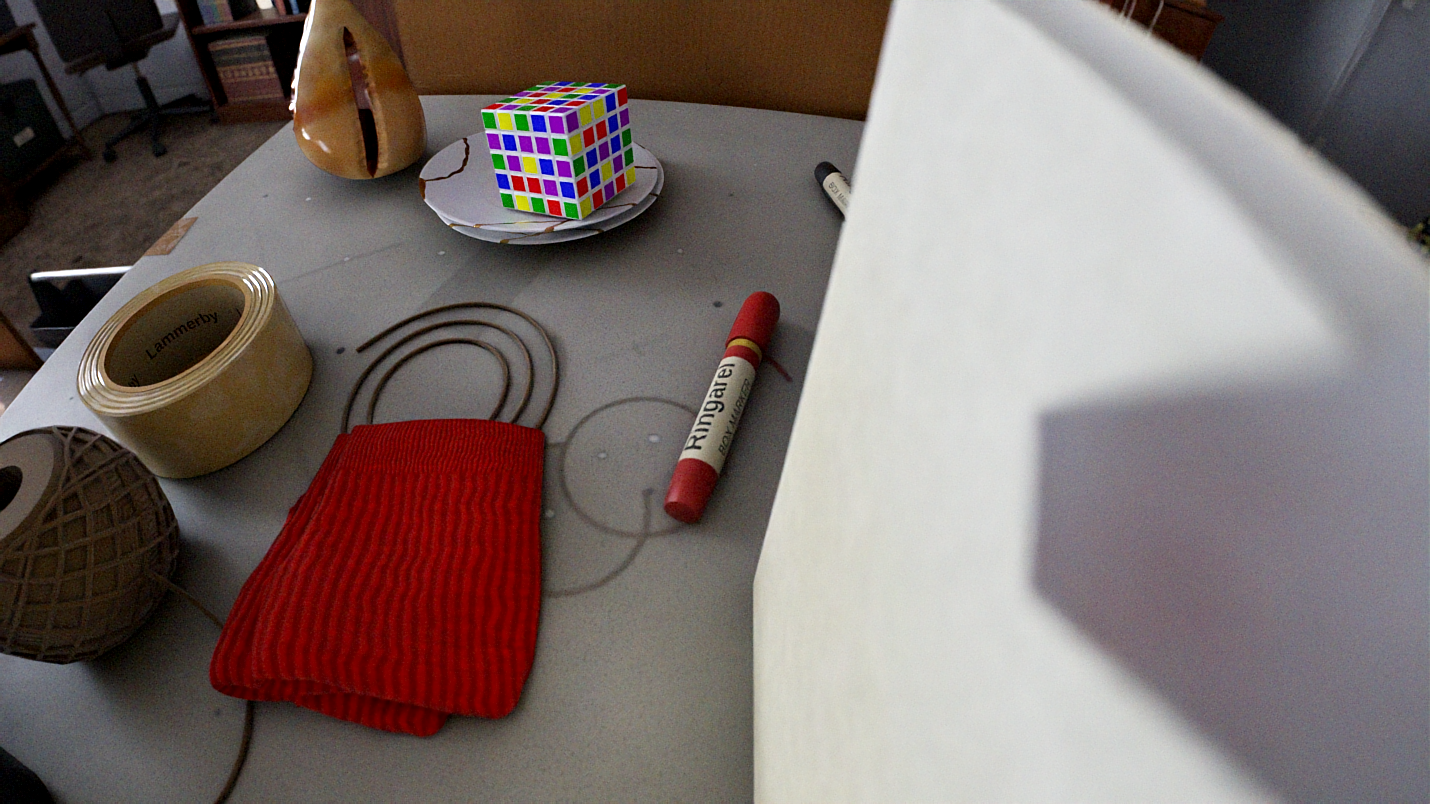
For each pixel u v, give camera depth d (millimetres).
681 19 531
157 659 190
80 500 162
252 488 244
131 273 338
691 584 235
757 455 277
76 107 2151
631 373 305
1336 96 1960
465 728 192
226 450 243
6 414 254
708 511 257
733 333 303
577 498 256
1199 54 1696
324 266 348
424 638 193
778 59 556
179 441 225
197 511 233
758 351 298
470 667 193
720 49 552
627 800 183
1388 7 1625
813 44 542
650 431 282
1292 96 2203
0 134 1565
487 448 250
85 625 161
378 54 363
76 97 2137
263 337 243
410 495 231
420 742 187
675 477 248
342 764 179
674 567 239
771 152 474
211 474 246
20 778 137
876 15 515
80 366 220
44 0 1348
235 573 217
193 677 188
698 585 235
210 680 172
